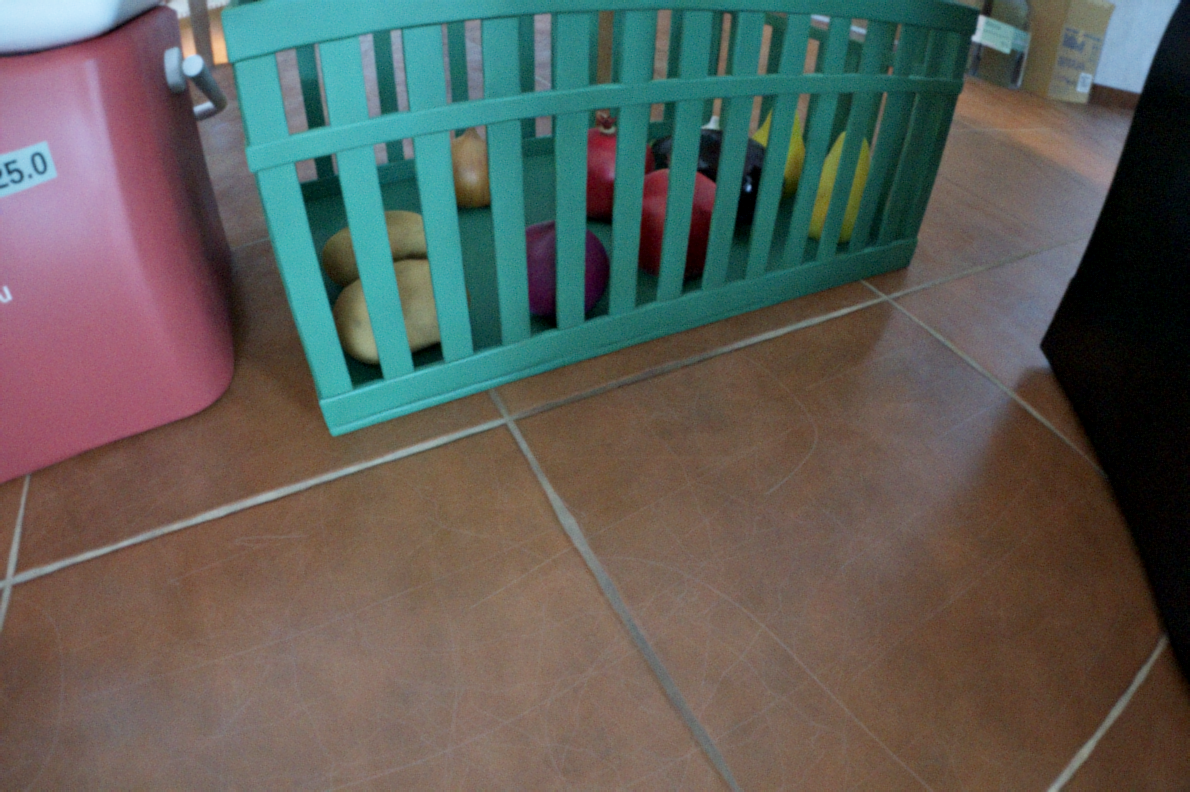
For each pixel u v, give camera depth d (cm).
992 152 85.8
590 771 22.4
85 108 22.0
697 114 33.7
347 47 23.1
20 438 28.9
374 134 26.0
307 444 34.8
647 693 25.0
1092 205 74.6
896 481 34.4
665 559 30.2
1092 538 31.0
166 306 31.1
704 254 45.3
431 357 40.0
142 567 27.3
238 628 25.7
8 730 19.3
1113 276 34.1
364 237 29.0
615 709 24.5
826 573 29.8
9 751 18.8
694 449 35.9
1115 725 22.1
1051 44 128.7
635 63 29.9
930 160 46.1
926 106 42.0
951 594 28.7
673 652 26.5
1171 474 27.0
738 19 31.0
